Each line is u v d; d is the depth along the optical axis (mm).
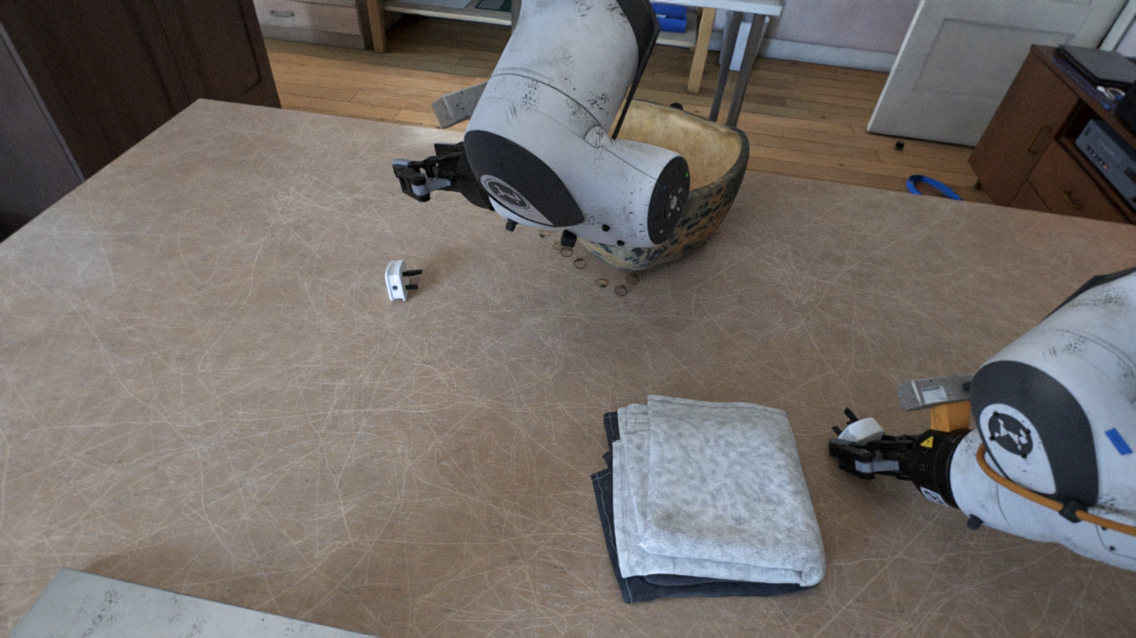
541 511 642
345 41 3497
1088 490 400
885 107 2979
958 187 2748
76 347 767
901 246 1024
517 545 614
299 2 3356
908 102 2944
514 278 910
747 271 953
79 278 859
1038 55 2328
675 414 694
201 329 802
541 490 660
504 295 882
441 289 884
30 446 662
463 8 3421
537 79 408
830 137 3031
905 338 863
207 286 862
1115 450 385
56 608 529
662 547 550
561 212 450
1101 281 463
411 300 864
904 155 2939
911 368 821
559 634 555
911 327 880
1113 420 385
